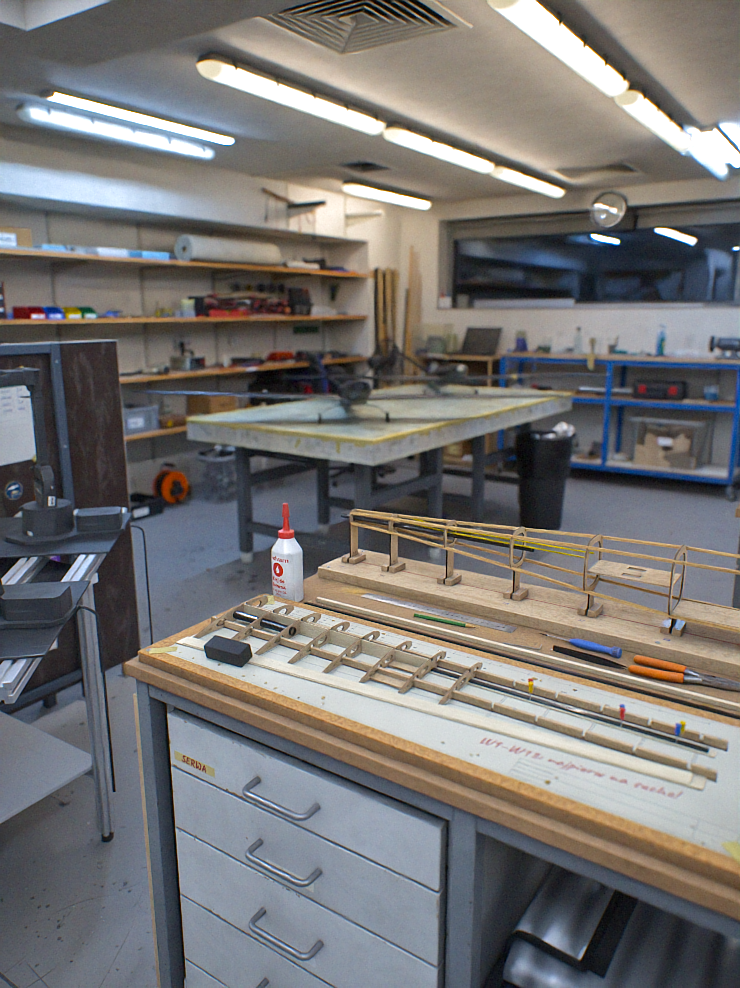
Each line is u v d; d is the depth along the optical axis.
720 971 0.904
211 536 4.779
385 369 6.706
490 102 3.593
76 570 1.779
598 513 5.295
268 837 1.104
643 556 1.206
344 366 6.884
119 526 2.052
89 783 2.278
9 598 1.435
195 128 4.059
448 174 5.482
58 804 2.181
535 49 2.866
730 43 2.808
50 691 2.654
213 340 6.030
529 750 0.912
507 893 1.098
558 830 0.798
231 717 1.078
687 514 5.263
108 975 1.618
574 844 0.789
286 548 1.398
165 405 5.559
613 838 0.779
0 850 1.995
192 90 3.384
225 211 5.338
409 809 0.955
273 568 1.421
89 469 2.693
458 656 1.161
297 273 6.301
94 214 4.926
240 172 5.380
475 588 1.435
